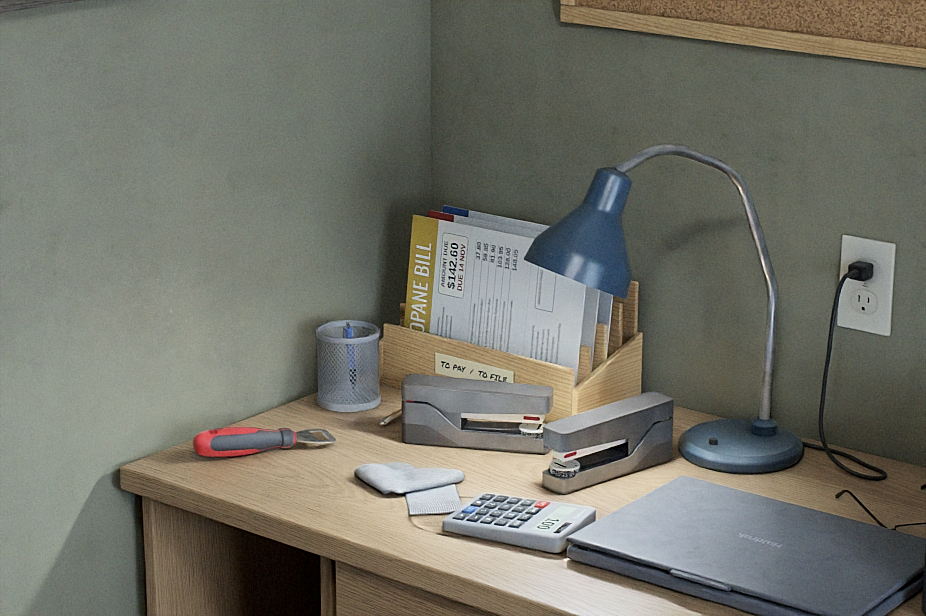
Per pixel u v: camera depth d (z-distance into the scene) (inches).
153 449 103.91
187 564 104.80
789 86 101.72
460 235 109.18
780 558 88.17
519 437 102.58
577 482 98.04
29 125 94.11
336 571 94.40
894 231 99.99
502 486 98.78
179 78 100.71
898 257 100.17
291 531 94.74
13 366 95.95
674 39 105.13
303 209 109.23
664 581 87.68
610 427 98.64
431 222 110.26
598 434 98.23
